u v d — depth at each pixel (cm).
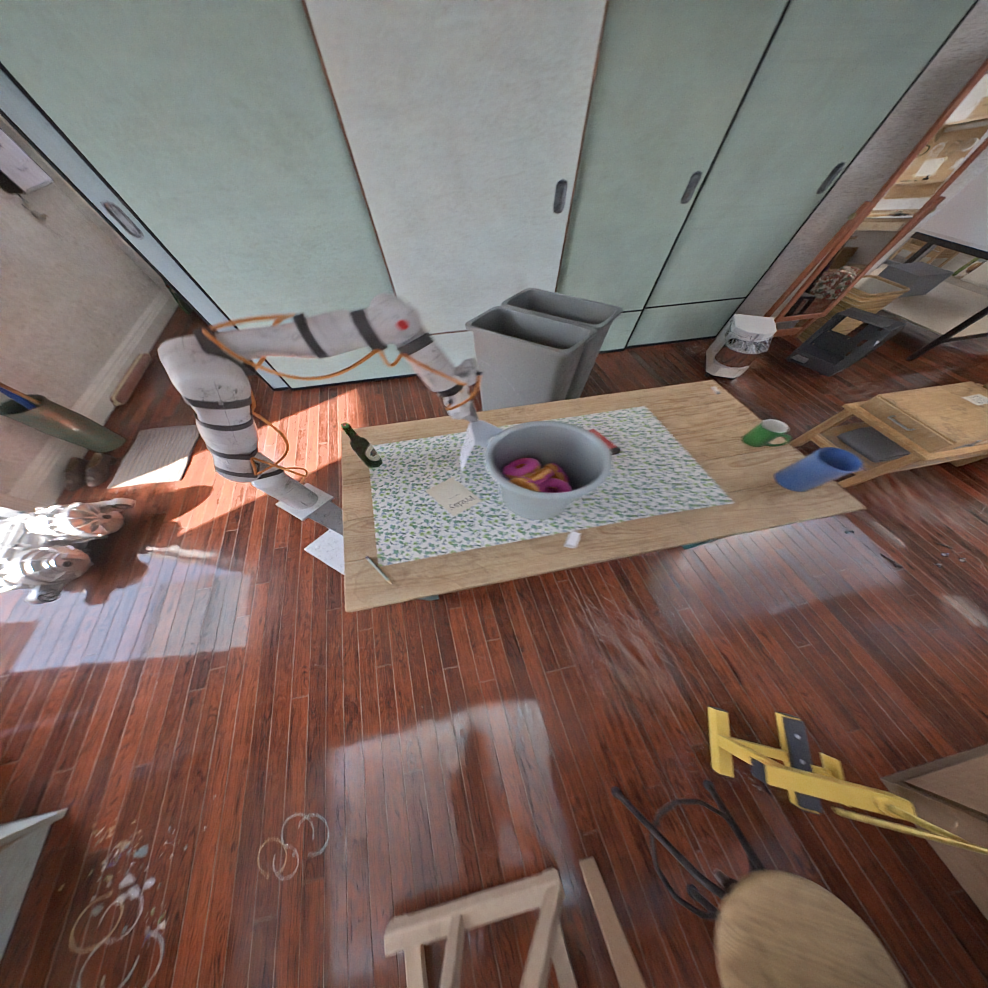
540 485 78.1
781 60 129.1
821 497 92.4
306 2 95.2
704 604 142.1
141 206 130.0
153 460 194.5
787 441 97.0
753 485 95.1
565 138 134.4
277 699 121.8
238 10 95.6
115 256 266.0
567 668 127.5
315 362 215.5
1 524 143.5
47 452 180.8
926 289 271.0
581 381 167.3
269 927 89.7
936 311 258.8
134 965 86.1
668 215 173.1
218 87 107.4
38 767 110.4
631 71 122.3
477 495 93.3
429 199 144.4
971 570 150.9
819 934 58.8
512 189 147.0
